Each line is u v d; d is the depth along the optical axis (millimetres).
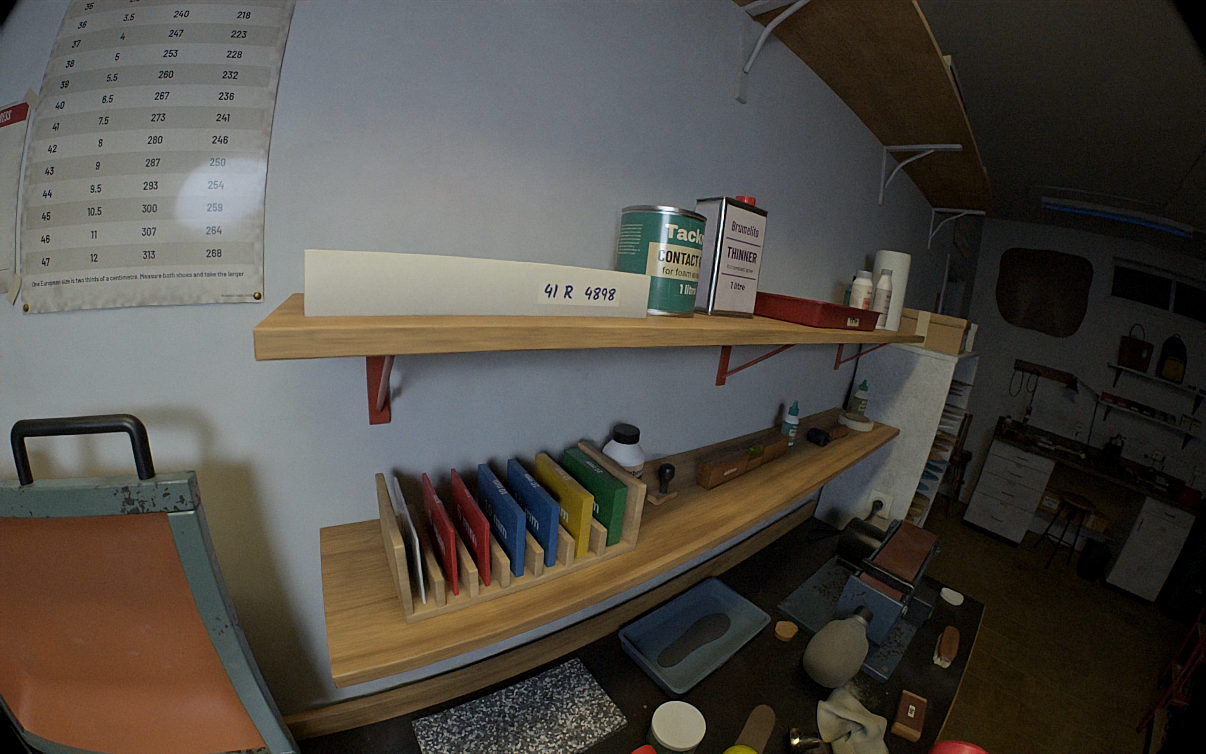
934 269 1783
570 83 484
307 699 470
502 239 496
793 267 896
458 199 451
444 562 390
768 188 773
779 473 750
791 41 683
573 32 462
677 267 453
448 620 351
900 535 871
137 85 213
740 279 572
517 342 288
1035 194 1889
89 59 163
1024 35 722
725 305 569
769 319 659
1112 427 1933
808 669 617
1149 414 1575
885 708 579
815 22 595
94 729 164
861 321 721
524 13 419
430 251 449
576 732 551
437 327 252
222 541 372
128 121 220
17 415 193
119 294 261
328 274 237
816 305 608
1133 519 1485
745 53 629
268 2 261
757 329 458
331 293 242
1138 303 1745
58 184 187
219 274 322
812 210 893
